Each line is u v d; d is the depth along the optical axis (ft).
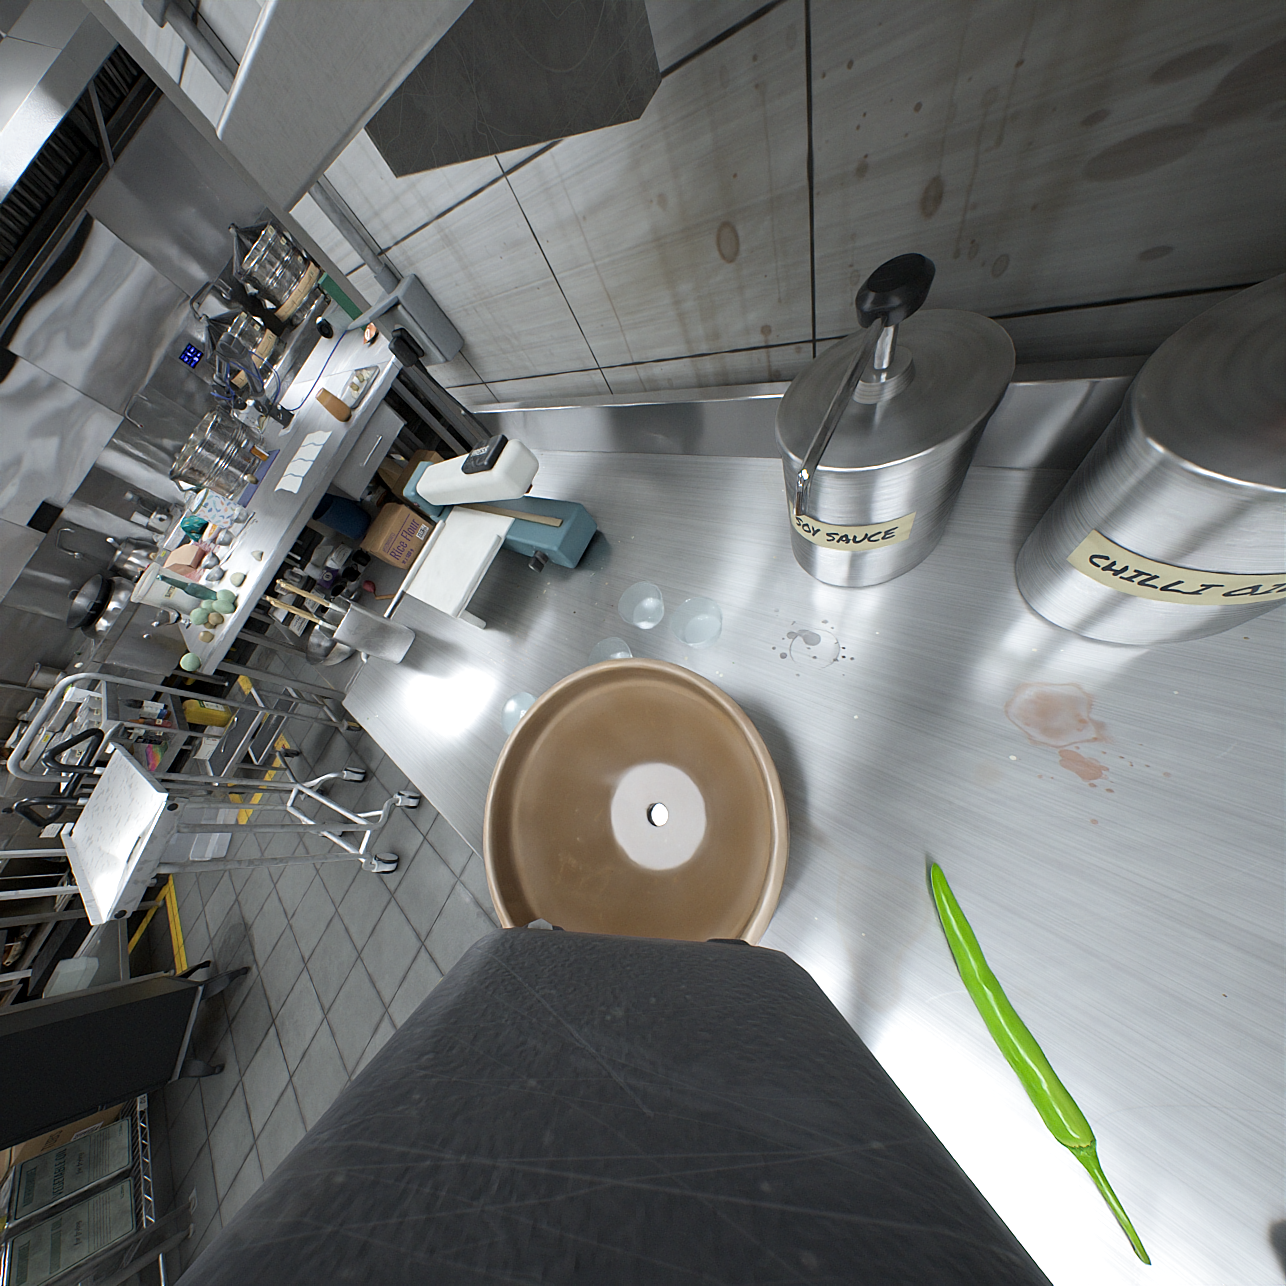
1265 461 0.587
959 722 1.096
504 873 1.211
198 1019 7.136
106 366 9.910
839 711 1.247
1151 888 0.852
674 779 1.401
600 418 1.975
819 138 0.894
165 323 10.331
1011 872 0.958
